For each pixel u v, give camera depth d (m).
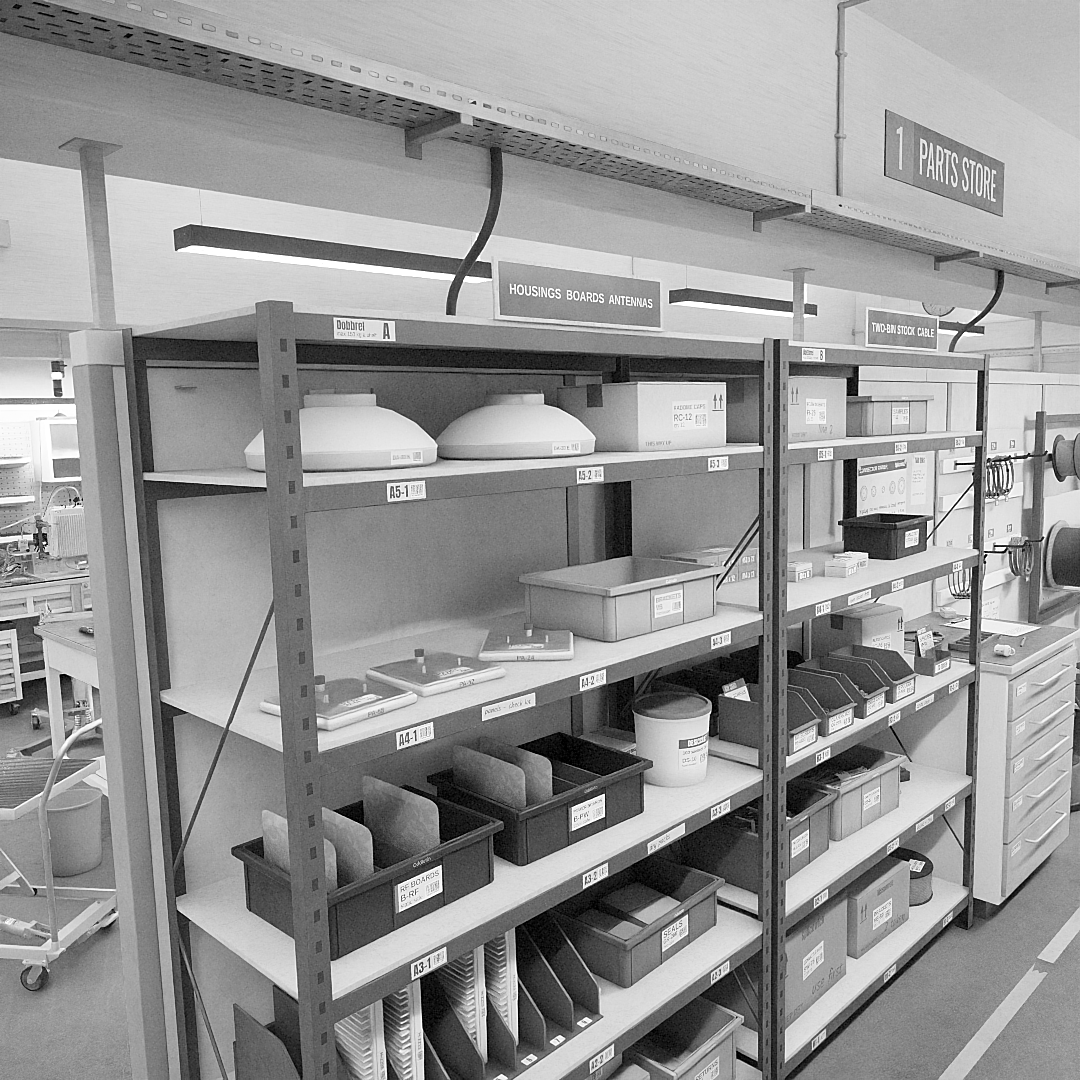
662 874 2.553
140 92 1.555
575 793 1.985
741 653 3.118
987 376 3.204
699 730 2.300
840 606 2.595
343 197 2.134
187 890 1.887
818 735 2.649
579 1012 2.096
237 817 1.953
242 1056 1.820
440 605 2.293
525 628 2.055
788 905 2.536
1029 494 5.106
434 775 2.096
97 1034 2.959
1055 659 3.648
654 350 1.959
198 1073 1.892
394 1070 1.760
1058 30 3.375
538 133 1.966
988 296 4.357
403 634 2.220
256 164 1.846
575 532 2.605
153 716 1.774
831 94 3.074
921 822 3.077
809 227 3.035
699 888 2.476
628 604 2.088
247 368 1.917
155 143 1.693
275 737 1.498
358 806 1.946
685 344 2.031
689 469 2.071
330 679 1.829
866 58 3.217
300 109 1.759
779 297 8.670
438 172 1.990
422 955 1.632
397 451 1.595
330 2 1.787
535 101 2.169
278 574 1.405
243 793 1.959
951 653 3.502
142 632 1.789
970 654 3.355
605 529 2.643
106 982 3.235
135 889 1.809
